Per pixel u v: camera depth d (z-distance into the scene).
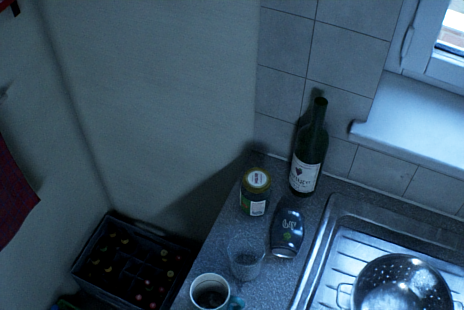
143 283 1.840
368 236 1.034
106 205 1.879
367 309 0.900
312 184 1.050
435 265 0.981
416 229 1.035
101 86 1.279
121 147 1.499
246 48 0.951
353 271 0.980
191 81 1.104
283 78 0.962
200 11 0.923
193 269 0.982
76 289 1.833
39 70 1.213
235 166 1.304
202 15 0.929
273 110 1.051
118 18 1.036
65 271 1.702
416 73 1.024
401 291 0.920
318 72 0.909
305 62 0.903
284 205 1.084
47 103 1.298
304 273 0.971
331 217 1.060
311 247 1.011
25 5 1.066
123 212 1.924
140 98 1.245
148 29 1.025
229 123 1.167
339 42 0.831
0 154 1.054
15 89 1.143
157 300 1.753
